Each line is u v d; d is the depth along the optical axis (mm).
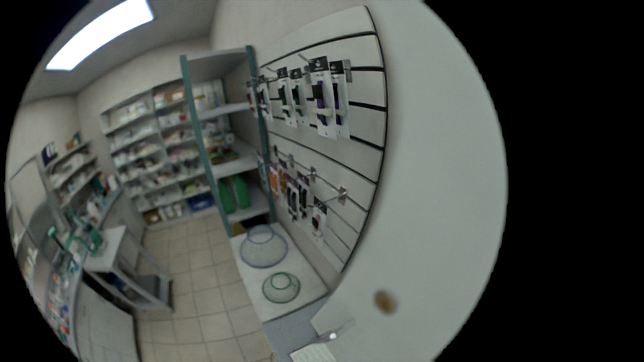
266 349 796
